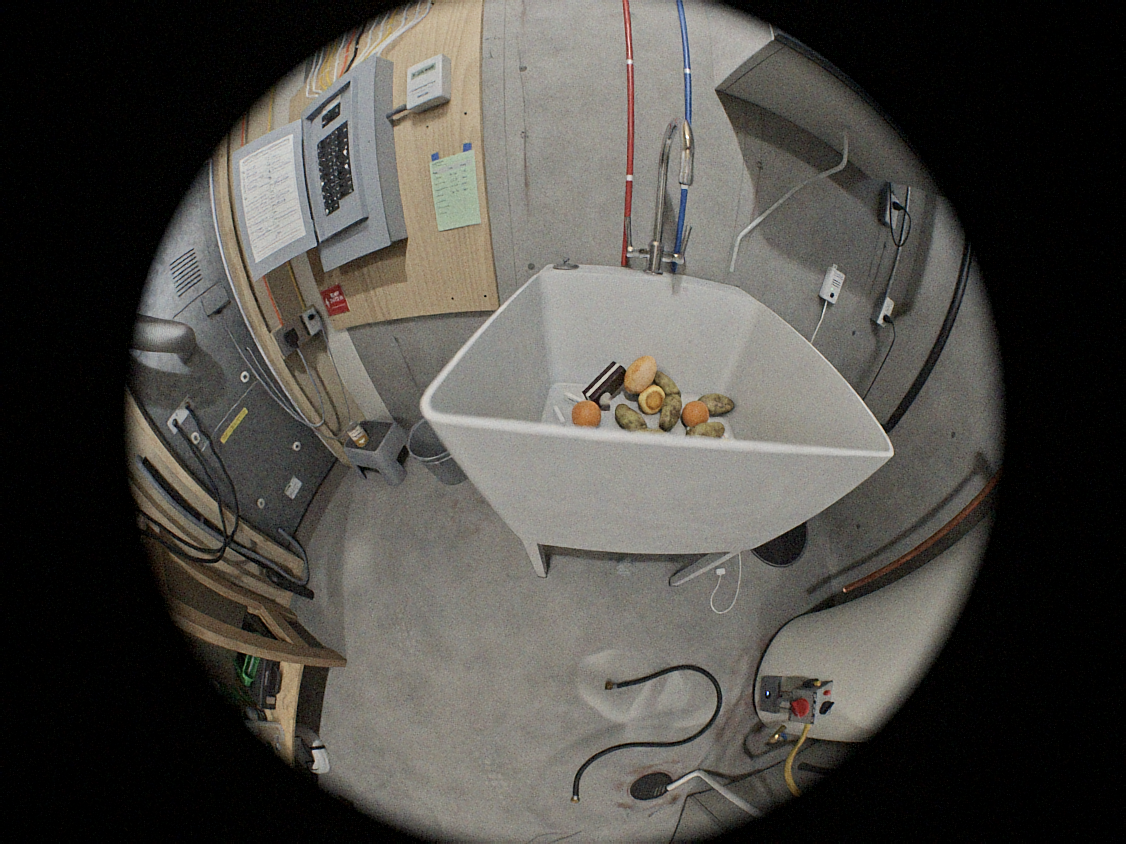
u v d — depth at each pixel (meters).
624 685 0.499
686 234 0.442
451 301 0.703
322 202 0.343
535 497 0.253
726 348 0.561
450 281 0.654
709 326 0.534
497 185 0.462
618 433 0.164
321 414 0.939
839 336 0.534
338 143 0.213
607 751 0.316
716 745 0.252
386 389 1.067
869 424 0.176
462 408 0.254
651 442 0.159
